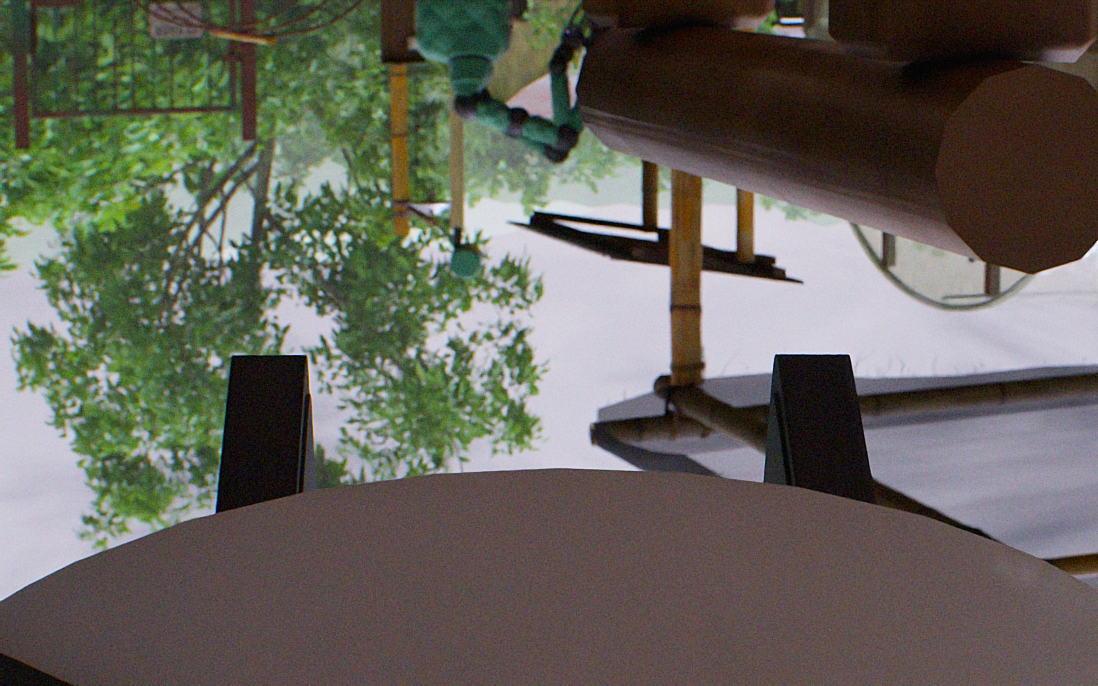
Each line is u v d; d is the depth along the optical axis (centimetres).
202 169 3217.7
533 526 11.6
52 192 2341.5
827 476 14.4
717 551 11.6
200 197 3231.5
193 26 1221.4
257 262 3041.0
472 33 1001.2
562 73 1019.3
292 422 14.3
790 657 11.1
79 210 2422.3
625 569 11.4
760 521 11.9
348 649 10.9
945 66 34.1
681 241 772.2
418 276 2969.6
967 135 32.4
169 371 2974.2
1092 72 1150.9
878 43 33.5
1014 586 12.2
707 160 42.4
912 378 816.0
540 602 11.1
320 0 2410.9
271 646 11.0
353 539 11.5
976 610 11.9
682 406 777.3
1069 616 12.3
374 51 2450.9
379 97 2476.5
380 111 2467.1
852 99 35.6
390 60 1559.0
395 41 1558.0
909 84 34.3
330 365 3086.2
